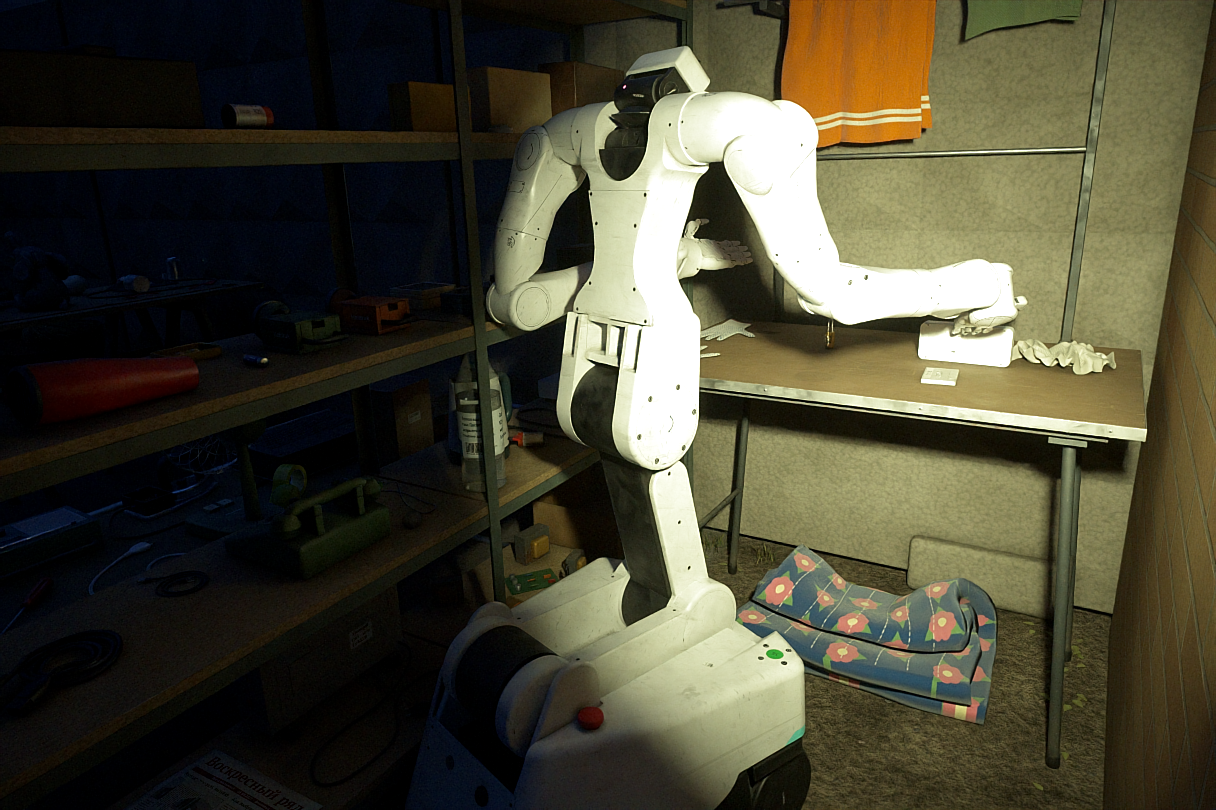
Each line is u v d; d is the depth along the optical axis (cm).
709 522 267.2
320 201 321.0
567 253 221.8
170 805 138.3
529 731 124.7
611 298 130.9
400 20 277.7
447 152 139.8
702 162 120.2
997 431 212.2
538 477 175.6
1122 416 139.4
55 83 97.0
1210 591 74.9
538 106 187.1
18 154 85.6
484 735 136.3
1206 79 157.0
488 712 125.7
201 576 137.3
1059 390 155.3
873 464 233.3
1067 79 185.9
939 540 228.0
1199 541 85.4
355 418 176.0
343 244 167.3
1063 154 189.9
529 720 124.3
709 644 145.1
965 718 178.7
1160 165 179.4
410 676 172.1
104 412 101.8
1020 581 216.5
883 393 157.2
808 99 189.7
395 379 219.4
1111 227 188.5
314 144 116.7
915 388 159.8
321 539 136.3
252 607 127.0
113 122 102.4
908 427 225.1
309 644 155.8
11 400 97.2
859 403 156.6
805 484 245.9
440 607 198.5
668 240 129.1
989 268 138.8
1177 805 76.1
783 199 111.7
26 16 392.2
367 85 291.8
